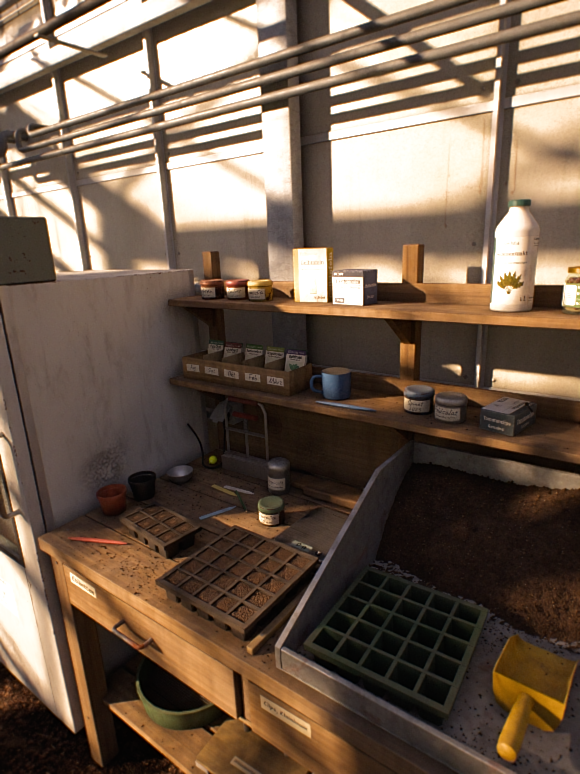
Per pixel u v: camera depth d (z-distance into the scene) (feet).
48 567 4.777
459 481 4.107
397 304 4.219
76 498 4.917
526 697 2.562
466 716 2.677
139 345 5.286
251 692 3.229
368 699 2.644
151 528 4.332
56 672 5.161
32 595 5.007
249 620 3.223
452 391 4.332
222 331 5.946
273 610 3.525
